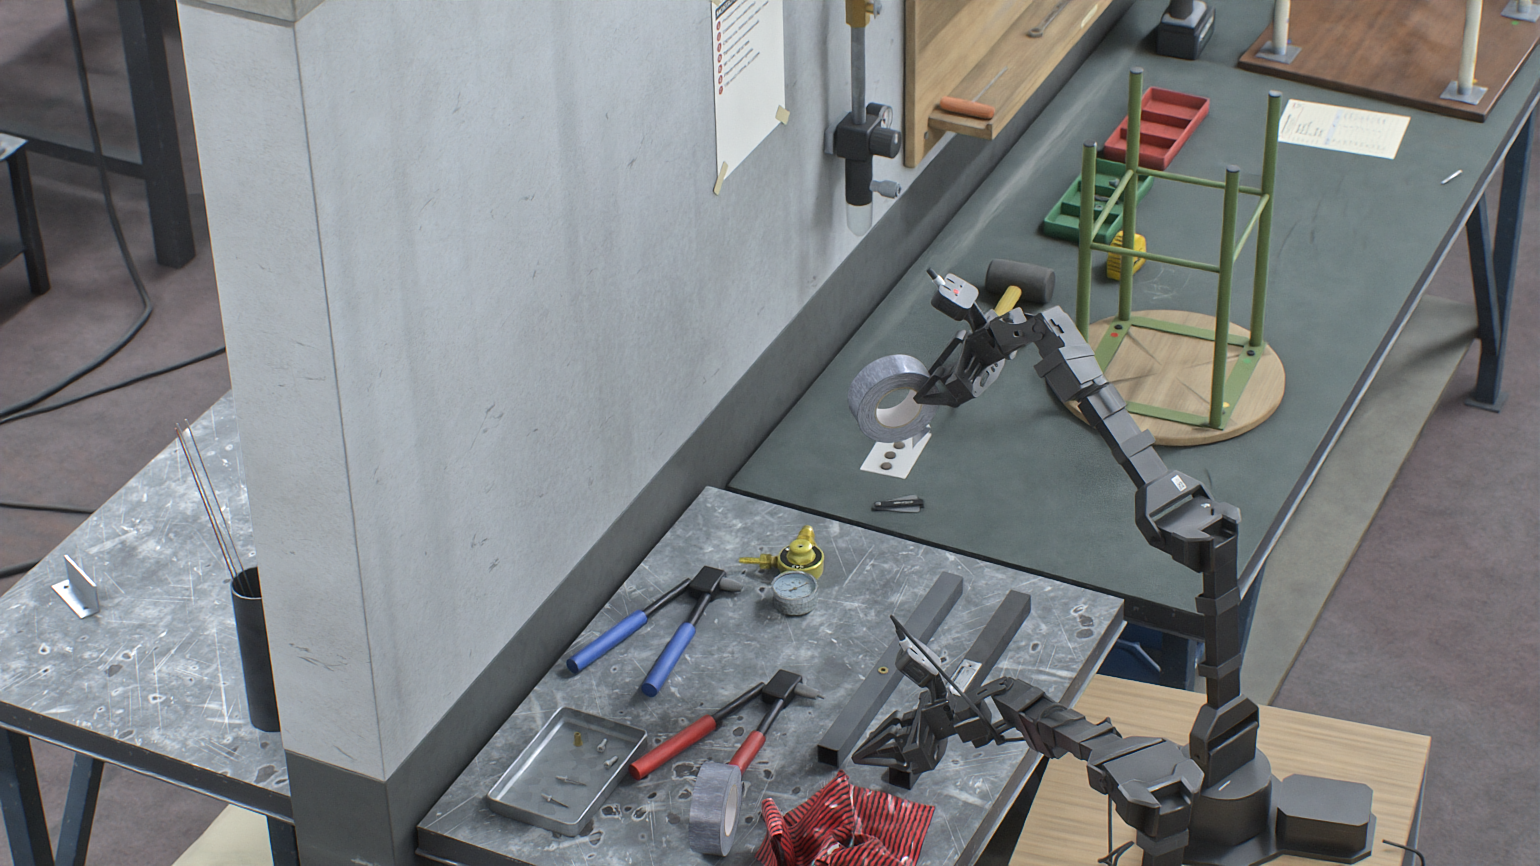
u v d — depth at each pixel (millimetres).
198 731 4147
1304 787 4055
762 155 4497
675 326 4366
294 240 3478
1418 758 4178
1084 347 3948
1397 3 5797
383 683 3838
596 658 4241
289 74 3350
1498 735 5457
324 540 3718
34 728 4207
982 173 5356
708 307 4452
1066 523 4546
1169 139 5399
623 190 4116
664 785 4040
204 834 4948
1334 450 5815
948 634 4279
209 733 4143
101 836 5323
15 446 6269
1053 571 4454
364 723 3862
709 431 4560
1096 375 3933
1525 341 6458
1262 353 4862
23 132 6817
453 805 4017
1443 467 6106
